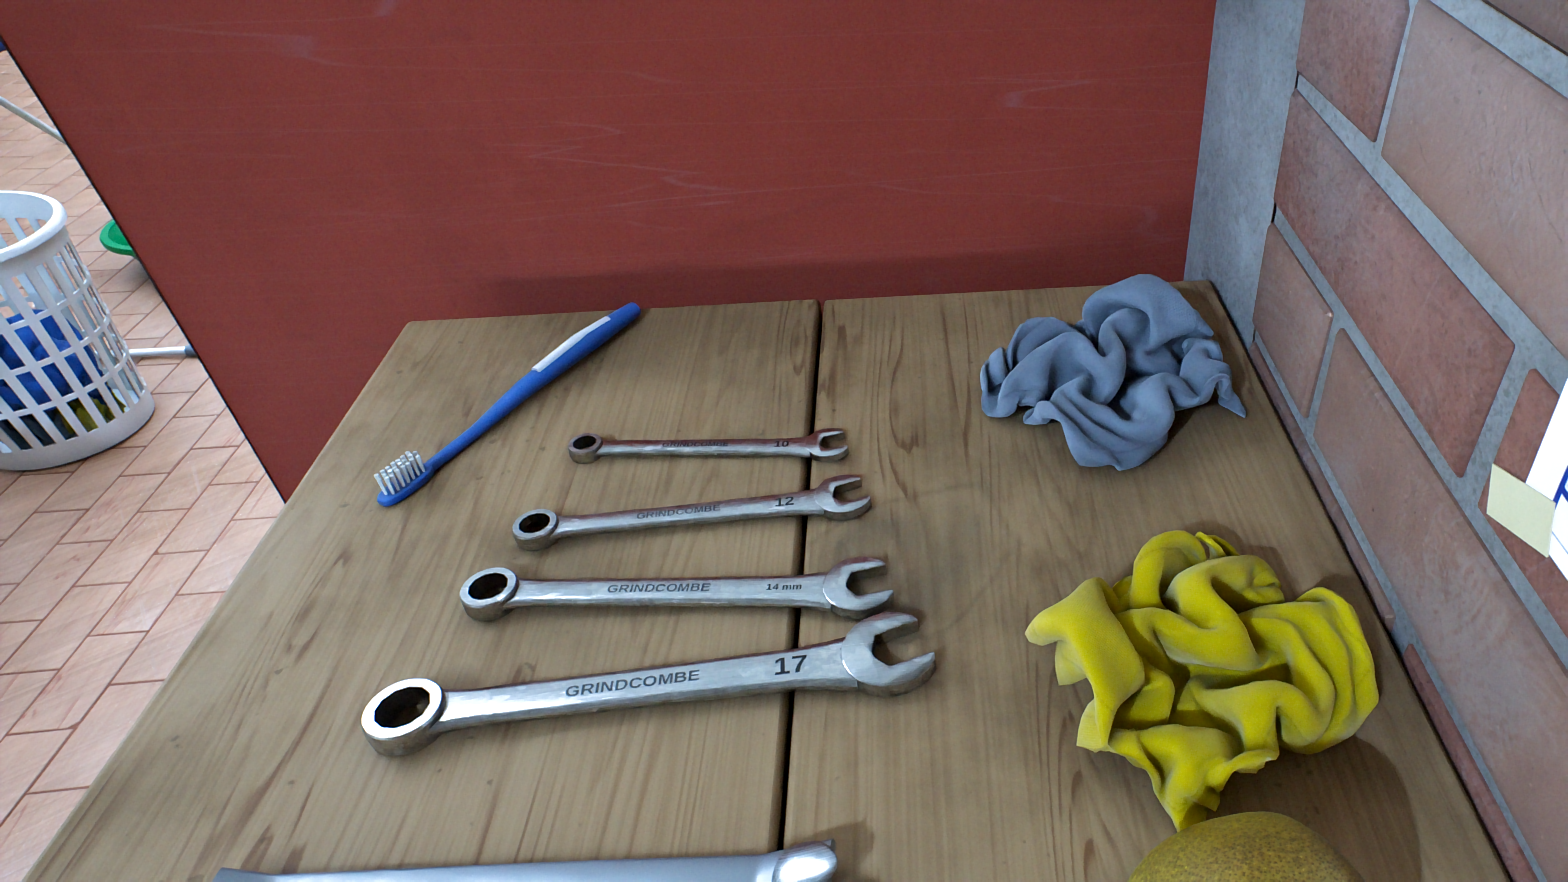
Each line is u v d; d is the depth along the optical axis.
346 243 0.668
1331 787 0.379
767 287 0.722
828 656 0.416
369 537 0.477
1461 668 0.380
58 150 2.943
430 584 0.454
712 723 0.398
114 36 0.583
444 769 0.382
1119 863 0.355
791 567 0.464
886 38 0.627
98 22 0.578
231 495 1.807
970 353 0.600
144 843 0.359
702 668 0.410
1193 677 0.412
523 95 0.624
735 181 0.673
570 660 0.422
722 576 0.459
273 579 0.456
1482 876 0.352
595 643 0.429
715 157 0.662
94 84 0.596
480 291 0.699
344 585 0.454
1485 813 0.372
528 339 0.608
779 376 0.580
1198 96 0.672
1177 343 0.586
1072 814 0.370
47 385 1.785
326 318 0.699
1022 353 0.567
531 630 0.434
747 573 0.461
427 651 0.425
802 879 0.337
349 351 0.716
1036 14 0.628
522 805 0.370
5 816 1.333
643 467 0.517
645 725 0.397
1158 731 0.368
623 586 0.445
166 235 0.653
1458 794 0.377
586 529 0.474
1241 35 0.593
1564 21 0.297
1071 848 0.359
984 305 0.642
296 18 0.585
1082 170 0.695
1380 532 0.442
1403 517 0.420
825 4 0.612
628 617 0.440
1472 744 0.386
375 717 0.388
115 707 1.460
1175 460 0.525
